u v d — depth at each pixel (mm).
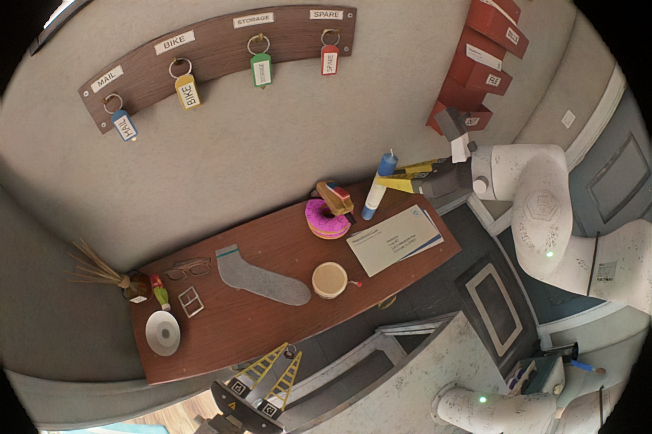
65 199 189
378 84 344
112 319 336
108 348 273
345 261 478
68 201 197
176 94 210
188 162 319
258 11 150
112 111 155
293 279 452
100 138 179
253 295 433
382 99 383
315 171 508
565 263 132
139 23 91
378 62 296
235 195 452
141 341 352
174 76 167
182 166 319
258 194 487
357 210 543
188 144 291
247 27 166
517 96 517
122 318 378
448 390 350
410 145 575
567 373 492
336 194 432
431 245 503
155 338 353
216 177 383
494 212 1357
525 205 130
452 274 1294
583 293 95
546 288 960
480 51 289
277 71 256
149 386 326
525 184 140
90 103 120
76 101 106
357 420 337
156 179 307
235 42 178
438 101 431
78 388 114
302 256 480
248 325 403
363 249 488
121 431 544
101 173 221
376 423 331
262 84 235
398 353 933
